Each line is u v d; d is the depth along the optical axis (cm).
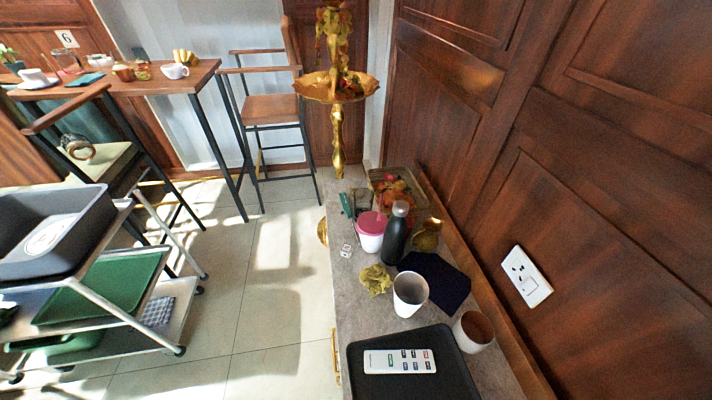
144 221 208.5
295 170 263.2
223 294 162.2
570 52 42.3
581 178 43.1
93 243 91.2
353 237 88.1
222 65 195.8
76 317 103.8
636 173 34.7
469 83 70.1
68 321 103.2
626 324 38.5
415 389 55.8
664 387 34.6
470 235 77.5
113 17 166.0
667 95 31.6
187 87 130.1
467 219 78.1
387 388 55.9
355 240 87.2
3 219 92.3
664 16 31.2
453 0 75.6
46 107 176.5
